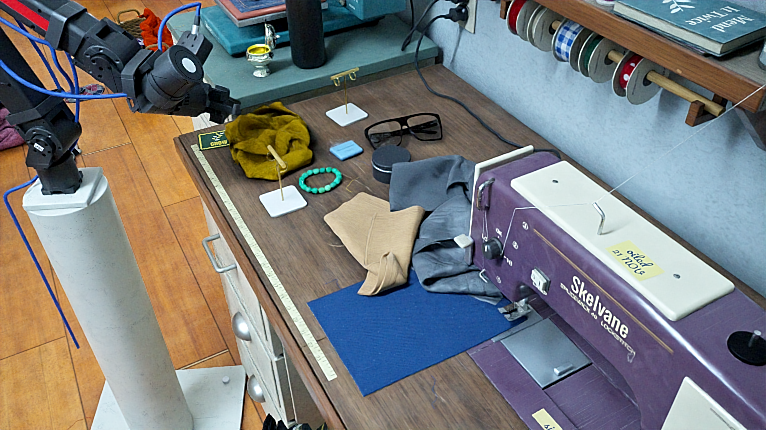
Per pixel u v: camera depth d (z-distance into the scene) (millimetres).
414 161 1119
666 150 1021
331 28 1501
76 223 1106
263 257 1000
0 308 1954
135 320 1294
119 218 1199
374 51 1456
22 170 2503
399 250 981
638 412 789
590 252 641
